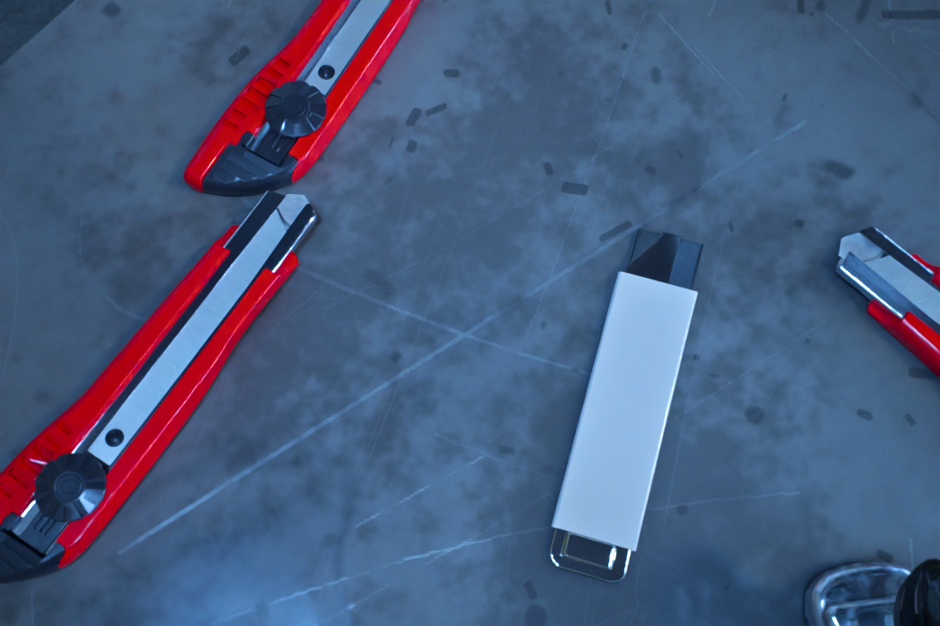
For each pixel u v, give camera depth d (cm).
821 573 34.1
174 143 38.3
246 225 36.6
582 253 37.3
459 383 36.1
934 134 38.6
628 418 35.4
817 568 34.6
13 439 35.5
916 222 37.7
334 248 37.3
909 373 36.3
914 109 38.8
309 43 38.4
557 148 38.4
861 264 36.5
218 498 35.0
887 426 35.8
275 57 38.3
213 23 39.6
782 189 38.0
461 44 39.4
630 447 35.2
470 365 36.2
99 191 37.8
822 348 36.5
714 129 38.6
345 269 37.1
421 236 37.5
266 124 37.8
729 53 39.4
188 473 35.2
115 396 35.0
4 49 134.3
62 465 34.1
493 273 37.1
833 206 37.8
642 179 38.1
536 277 37.1
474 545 34.7
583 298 36.9
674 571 34.5
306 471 35.3
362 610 34.1
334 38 38.7
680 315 36.4
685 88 39.0
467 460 35.4
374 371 36.2
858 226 37.6
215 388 36.0
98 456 34.6
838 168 38.2
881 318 36.4
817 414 35.9
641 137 38.5
